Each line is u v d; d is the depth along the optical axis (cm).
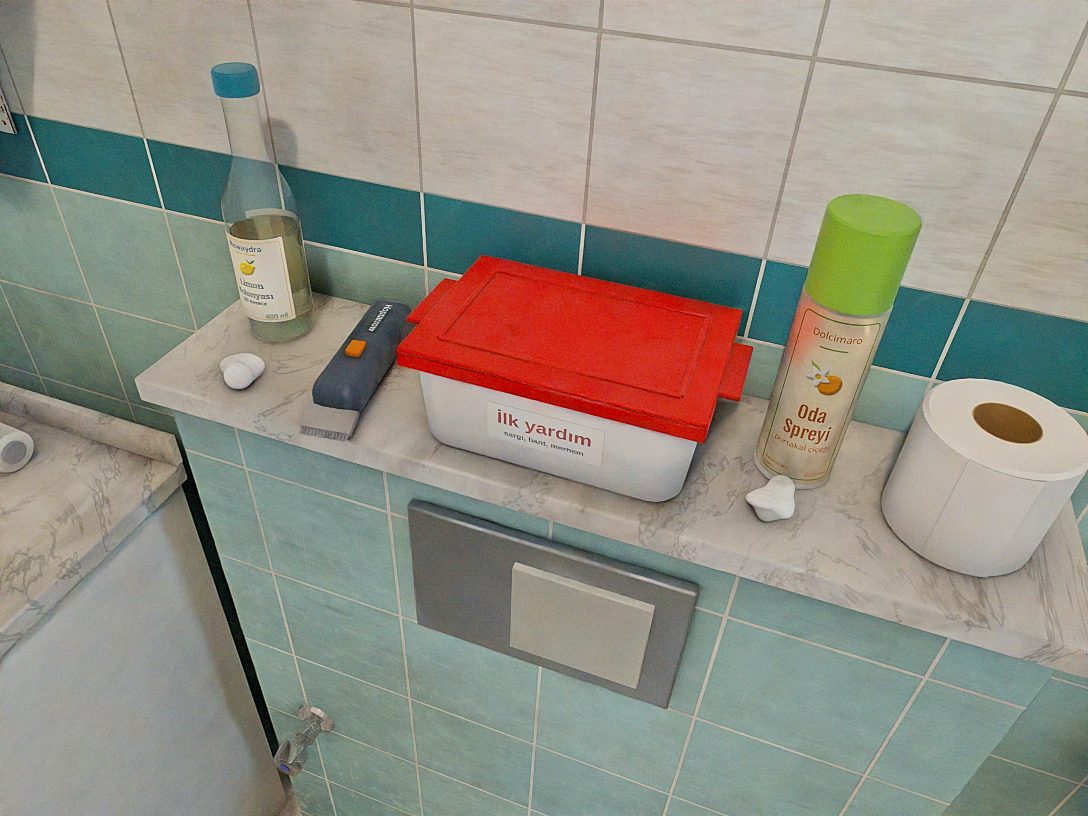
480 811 99.2
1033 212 53.5
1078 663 50.5
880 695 61.5
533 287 64.2
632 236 64.8
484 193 67.2
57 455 97.2
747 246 61.9
